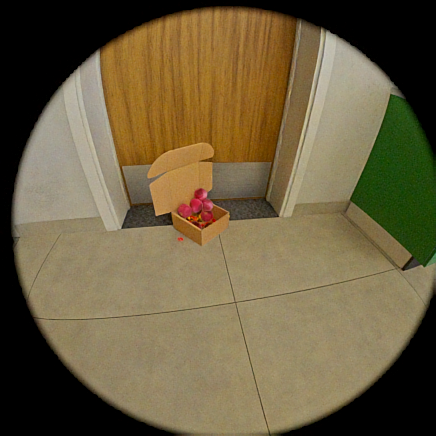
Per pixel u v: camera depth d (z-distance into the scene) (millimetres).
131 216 1080
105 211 895
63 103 588
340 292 754
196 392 469
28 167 683
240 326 631
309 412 427
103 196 846
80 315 605
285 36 755
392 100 791
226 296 720
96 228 949
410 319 640
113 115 834
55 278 708
